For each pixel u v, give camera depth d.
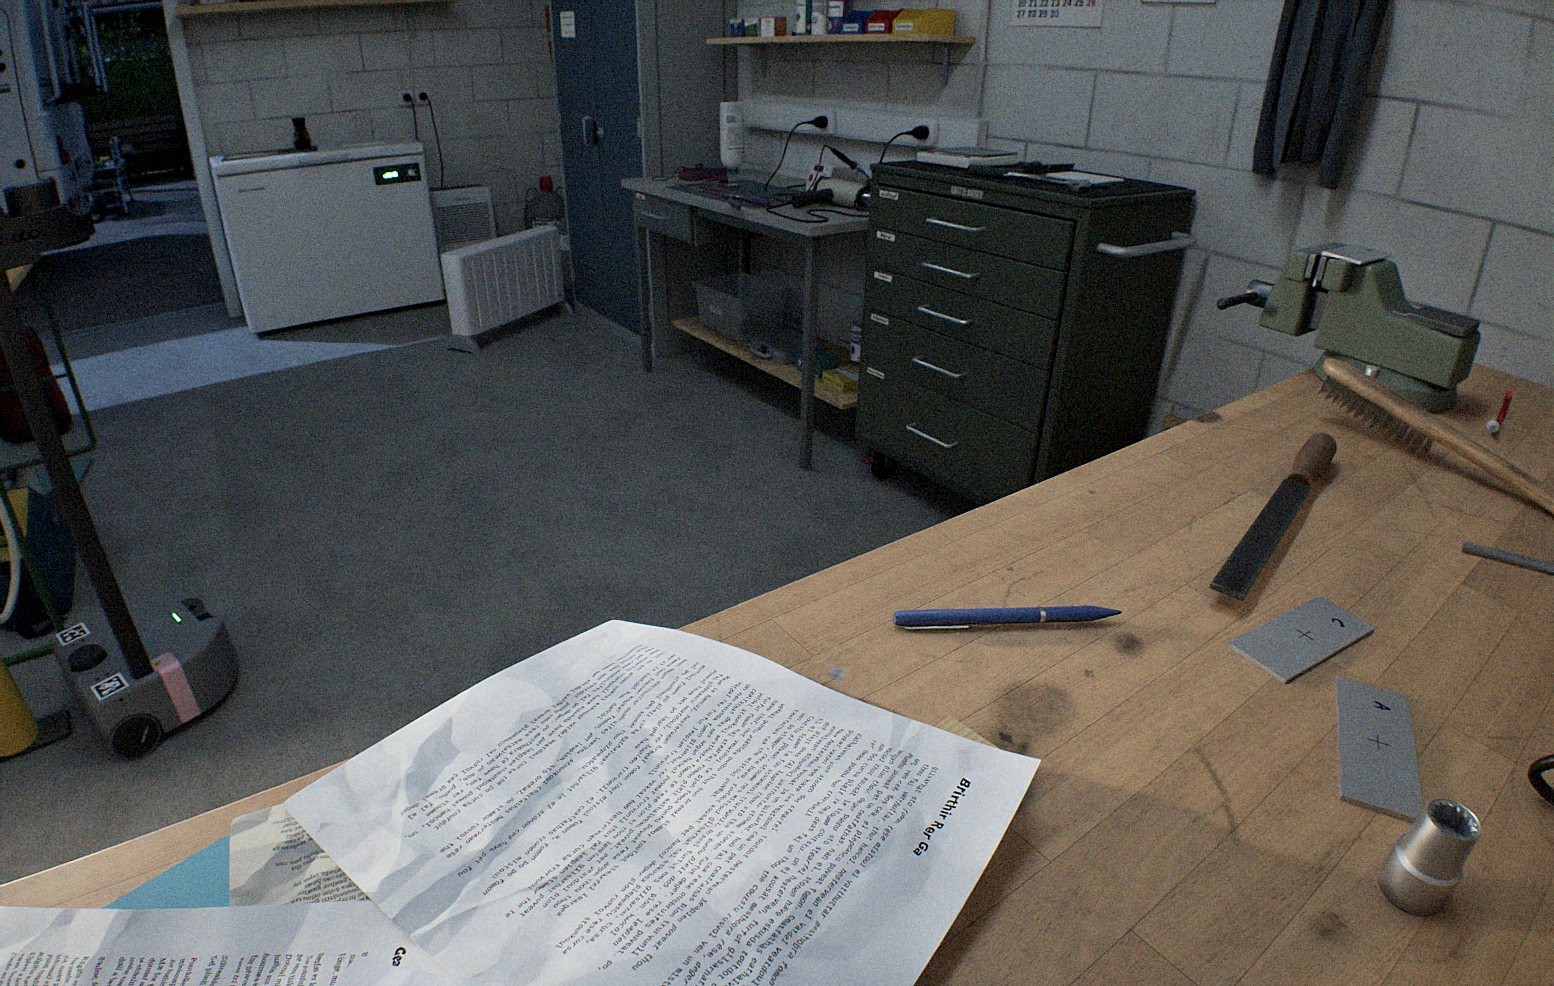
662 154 3.286
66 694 1.679
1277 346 1.873
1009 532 0.590
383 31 4.227
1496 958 0.283
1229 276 1.926
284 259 3.868
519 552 2.230
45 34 4.443
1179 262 1.990
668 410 3.121
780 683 0.430
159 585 2.066
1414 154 1.516
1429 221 1.529
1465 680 0.438
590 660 0.465
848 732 0.393
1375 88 1.540
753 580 2.115
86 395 3.306
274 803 0.368
